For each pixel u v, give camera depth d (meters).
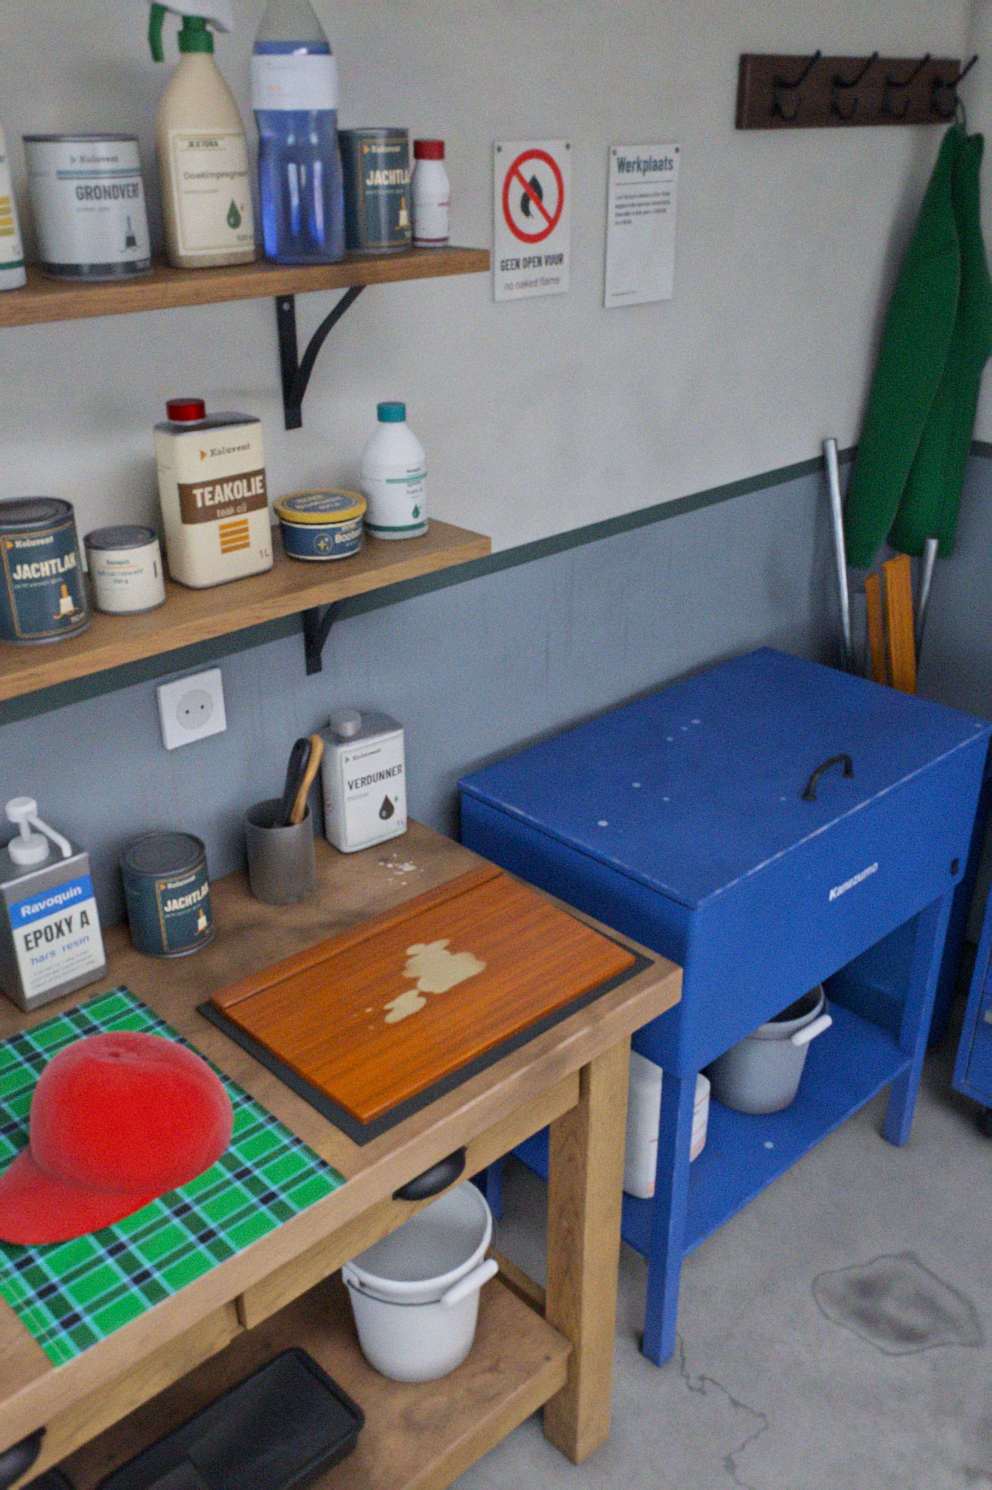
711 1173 2.127
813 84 2.017
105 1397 1.197
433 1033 1.423
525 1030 1.447
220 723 1.642
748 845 1.765
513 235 1.722
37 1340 1.091
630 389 1.985
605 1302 1.796
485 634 1.938
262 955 1.578
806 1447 1.932
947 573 2.635
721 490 2.223
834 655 2.669
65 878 1.454
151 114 1.345
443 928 1.601
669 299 1.979
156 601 1.348
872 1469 1.902
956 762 2.053
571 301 1.840
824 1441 1.941
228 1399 1.668
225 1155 1.281
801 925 1.865
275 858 1.643
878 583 2.468
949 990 2.702
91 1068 1.217
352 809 1.757
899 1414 1.981
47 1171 1.226
